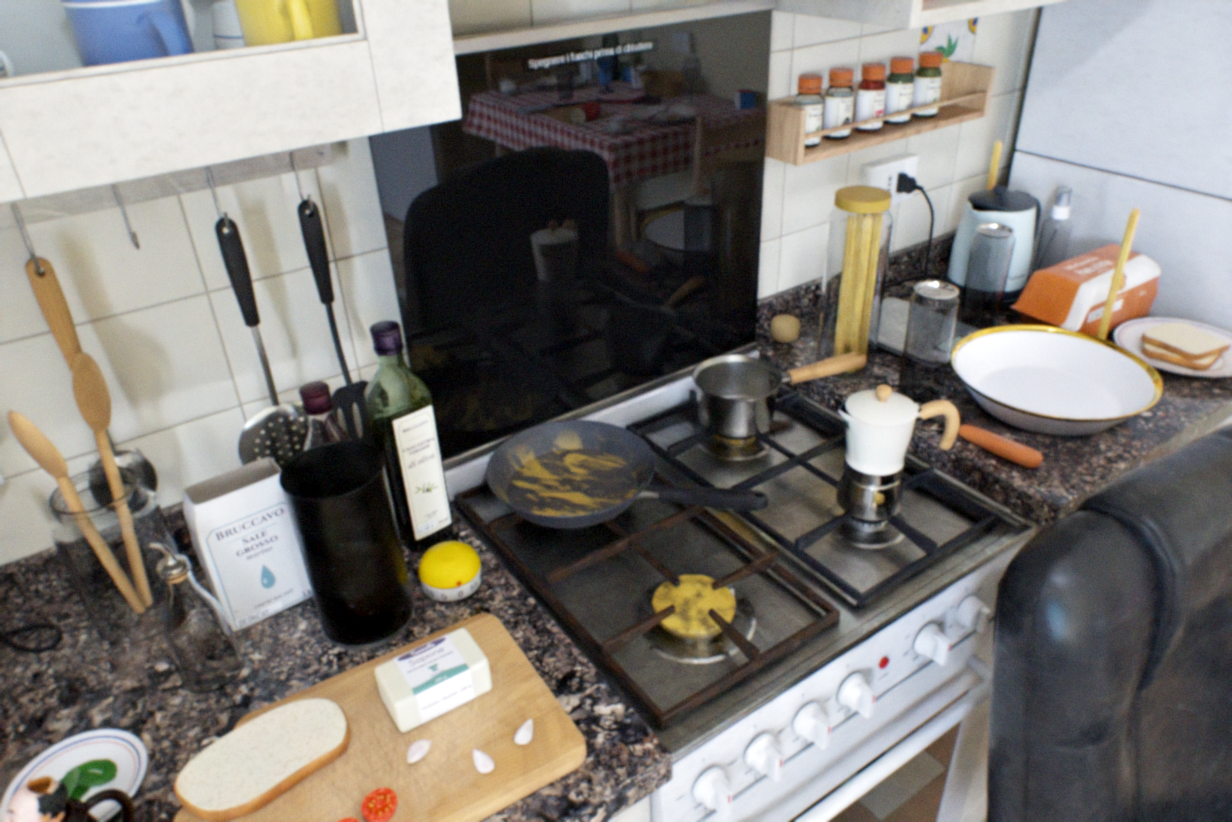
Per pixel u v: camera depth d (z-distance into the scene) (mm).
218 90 647
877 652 1043
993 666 863
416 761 812
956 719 1105
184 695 907
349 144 1045
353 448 935
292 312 1089
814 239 1578
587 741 843
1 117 581
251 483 979
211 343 1049
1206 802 1028
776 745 950
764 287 1555
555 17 1126
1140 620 817
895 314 1552
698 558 1134
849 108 1407
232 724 874
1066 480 1164
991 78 1538
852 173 1564
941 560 1115
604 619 1048
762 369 1352
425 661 858
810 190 1521
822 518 1194
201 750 849
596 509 1163
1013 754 864
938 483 1221
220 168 937
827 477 1214
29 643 977
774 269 1551
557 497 1188
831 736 1046
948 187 1738
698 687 957
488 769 792
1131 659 821
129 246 956
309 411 953
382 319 1162
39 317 935
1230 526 838
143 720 882
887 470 1098
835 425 1354
